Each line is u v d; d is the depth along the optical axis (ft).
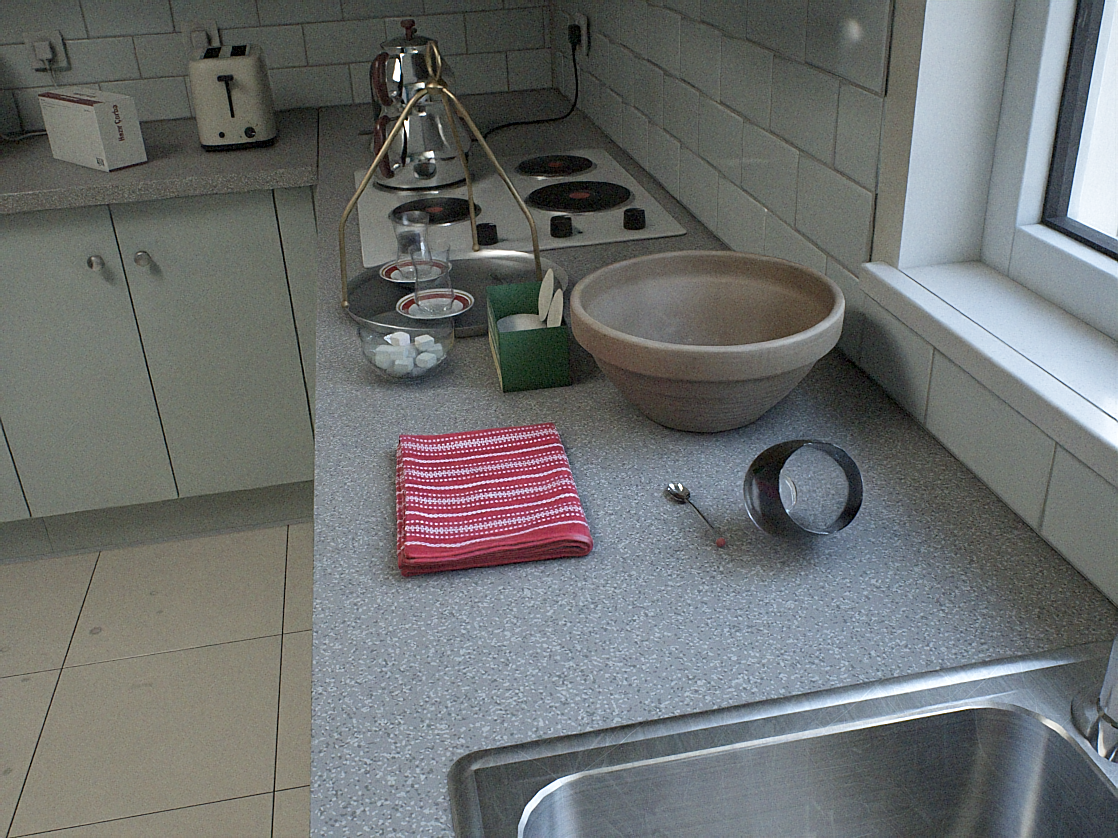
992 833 2.577
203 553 8.503
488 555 2.998
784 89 4.413
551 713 2.499
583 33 7.733
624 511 3.256
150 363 7.782
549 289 4.176
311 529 8.744
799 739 2.396
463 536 3.097
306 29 8.746
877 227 3.800
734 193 5.173
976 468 3.320
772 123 4.586
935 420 3.532
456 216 5.907
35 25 8.360
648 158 6.629
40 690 7.142
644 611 2.821
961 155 3.543
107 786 6.357
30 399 7.730
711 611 2.808
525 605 2.866
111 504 8.215
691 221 5.788
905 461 3.444
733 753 2.375
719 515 3.213
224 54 7.715
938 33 3.344
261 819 6.083
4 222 7.161
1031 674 2.532
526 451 3.532
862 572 2.929
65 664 7.369
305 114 8.811
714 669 2.609
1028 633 2.675
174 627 7.679
